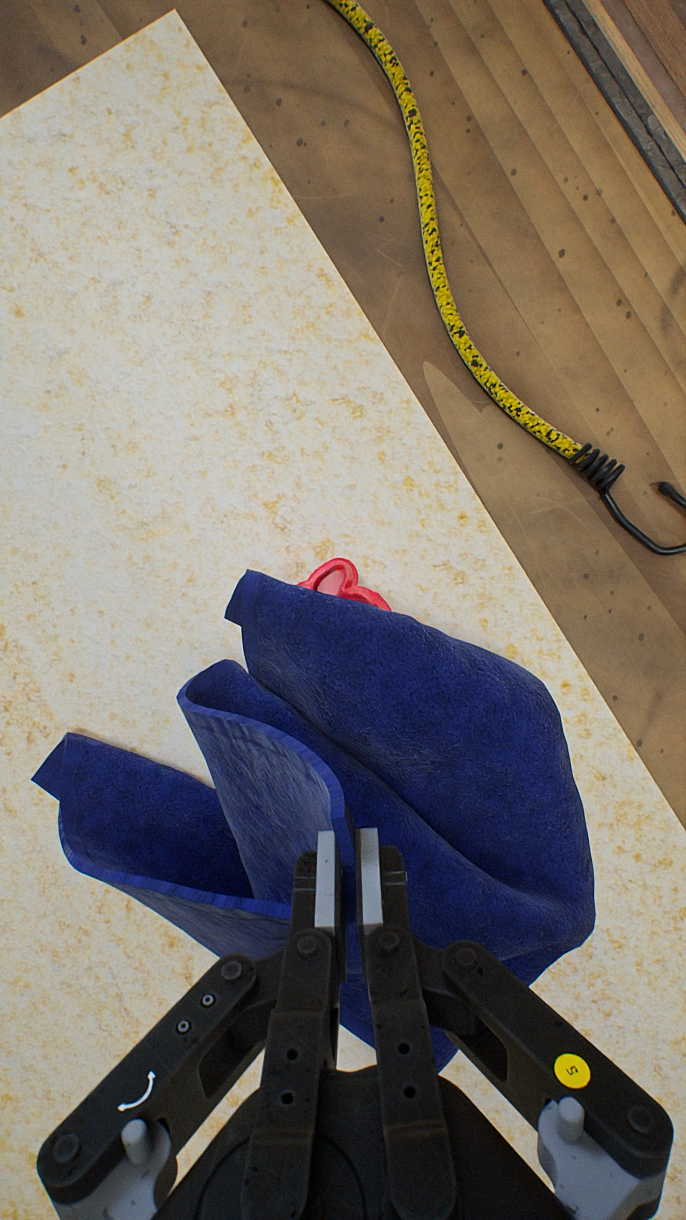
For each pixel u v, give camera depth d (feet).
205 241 1.200
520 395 1.187
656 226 1.186
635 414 1.182
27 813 1.191
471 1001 0.574
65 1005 1.184
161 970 1.182
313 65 1.205
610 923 1.165
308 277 1.195
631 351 1.184
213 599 1.190
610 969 1.164
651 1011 1.161
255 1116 0.493
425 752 1.067
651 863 1.165
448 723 1.045
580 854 1.088
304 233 1.197
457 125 1.197
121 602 1.193
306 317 1.194
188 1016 0.577
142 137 1.206
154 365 1.199
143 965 1.182
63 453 1.200
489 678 1.056
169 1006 1.180
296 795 0.913
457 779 1.085
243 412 1.194
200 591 1.191
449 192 1.195
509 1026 0.550
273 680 1.106
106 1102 0.525
